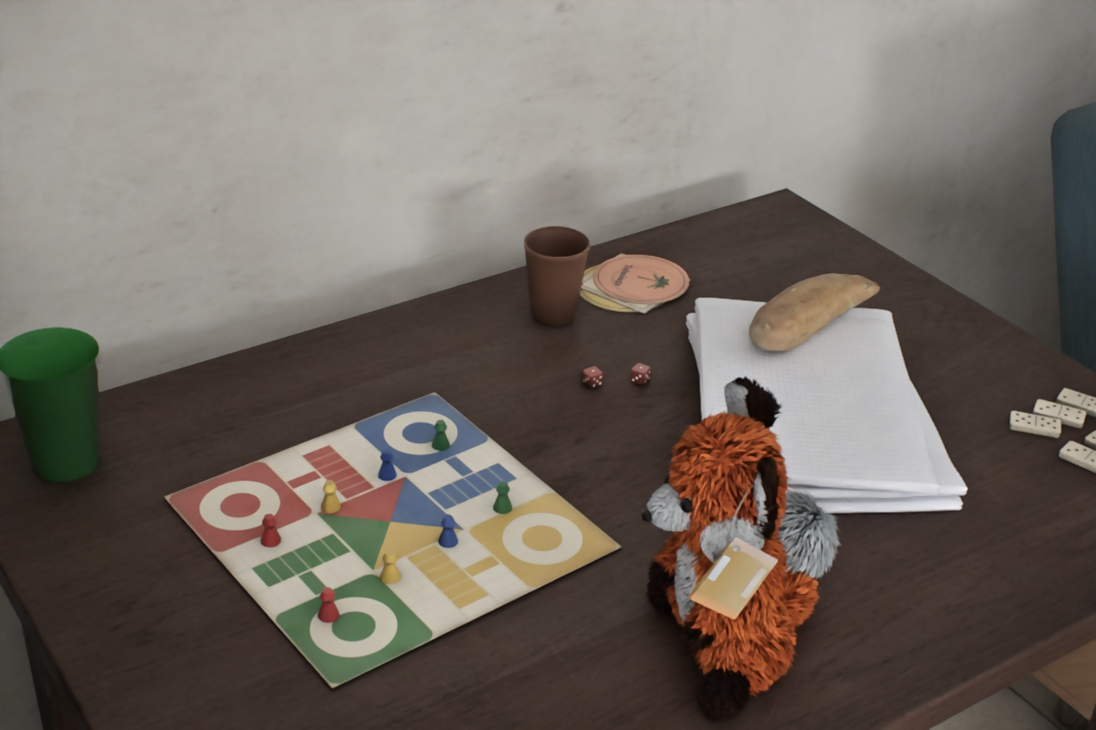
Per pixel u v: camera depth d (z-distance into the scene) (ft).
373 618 4.131
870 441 4.659
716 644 3.860
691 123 6.272
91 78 4.751
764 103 6.453
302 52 5.116
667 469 4.739
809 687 3.986
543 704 3.904
